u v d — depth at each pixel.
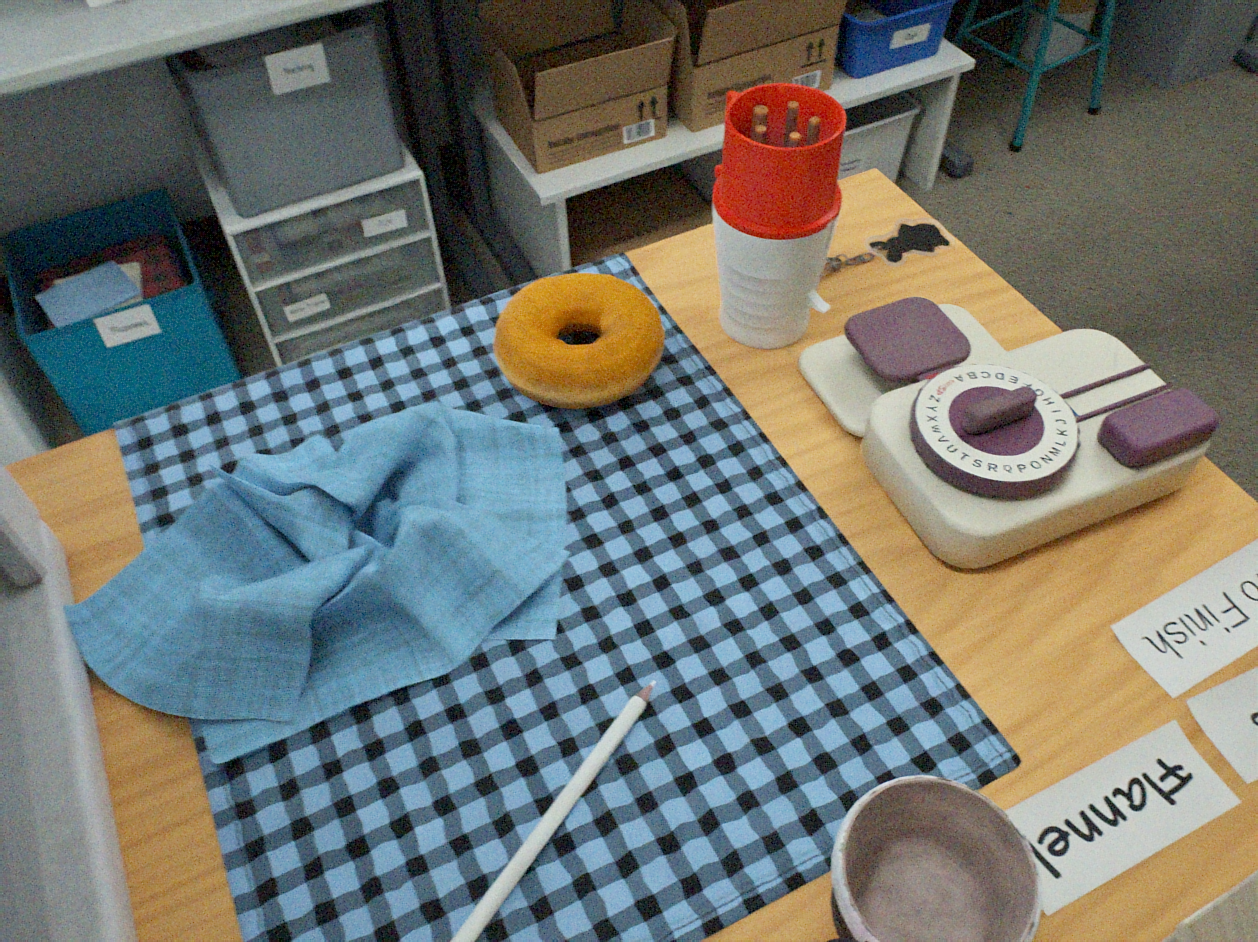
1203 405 0.533
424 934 0.426
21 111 1.811
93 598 0.530
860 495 0.567
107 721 0.491
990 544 0.512
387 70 2.069
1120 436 0.522
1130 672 0.495
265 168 1.590
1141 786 0.458
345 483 0.538
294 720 0.487
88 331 1.634
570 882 0.437
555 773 0.468
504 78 1.748
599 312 0.622
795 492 0.568
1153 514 0.554
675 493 0.570
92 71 1.273
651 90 1.780
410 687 0.498
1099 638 0.507
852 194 0.740
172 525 0.564
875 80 1.971
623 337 0.596
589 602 0.526
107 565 0.549
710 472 0.579
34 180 1.902
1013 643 0.506
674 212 2.143
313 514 0.530
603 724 0.483
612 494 0.570
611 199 2.177
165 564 0.546
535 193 1.779
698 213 2.139
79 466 0.593
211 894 0.438
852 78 1.978
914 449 0.540
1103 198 2.209
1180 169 2.269
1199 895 0.429
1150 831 0.446
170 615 0.525
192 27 1.294
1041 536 0.528
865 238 0.708
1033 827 0.447
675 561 0.541
